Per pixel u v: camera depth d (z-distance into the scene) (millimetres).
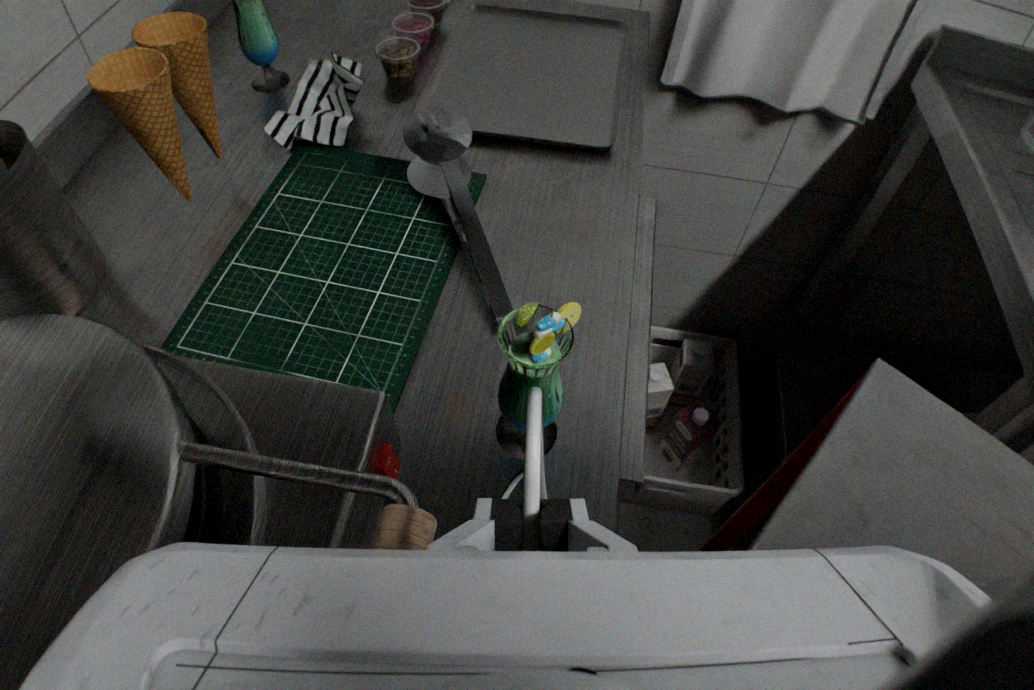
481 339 528
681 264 1335
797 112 995
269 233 589
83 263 520
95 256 540
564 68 775
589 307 553
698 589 128
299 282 554
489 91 739
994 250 659
